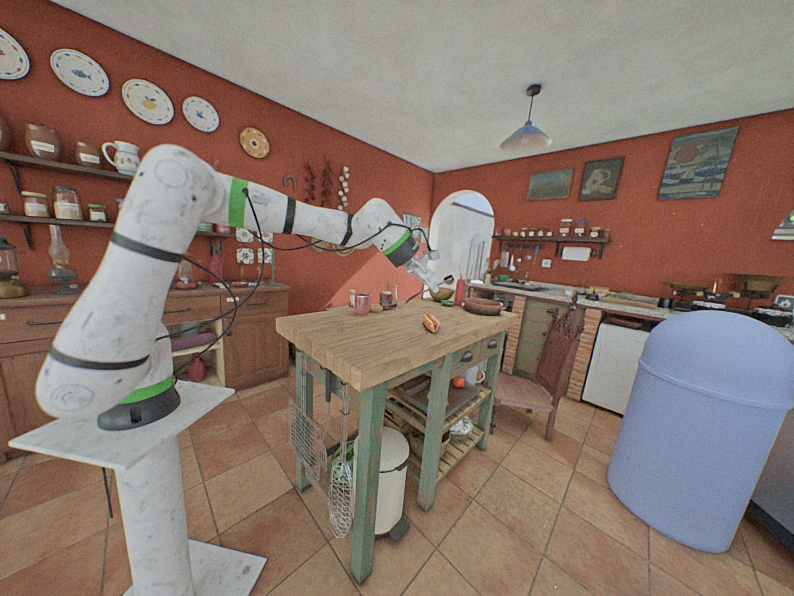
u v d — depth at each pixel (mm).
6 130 1274
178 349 1754
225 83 1933
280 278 2508
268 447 1523
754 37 1260
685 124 2053
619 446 1404
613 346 2077
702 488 1106
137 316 451
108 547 990
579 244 2660
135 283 439
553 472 1504
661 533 1205
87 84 1493
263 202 646
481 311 1429
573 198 2663
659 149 2206
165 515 699
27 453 1357
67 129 1477
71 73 1448
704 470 1096
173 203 438
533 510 1267
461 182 3541
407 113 2215
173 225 448
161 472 674
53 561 937
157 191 424
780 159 1803
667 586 1005
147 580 703
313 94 2040
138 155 1691
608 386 2121
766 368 980
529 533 1159
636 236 2353
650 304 1981
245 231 2209
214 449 1479
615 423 2018
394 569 991
